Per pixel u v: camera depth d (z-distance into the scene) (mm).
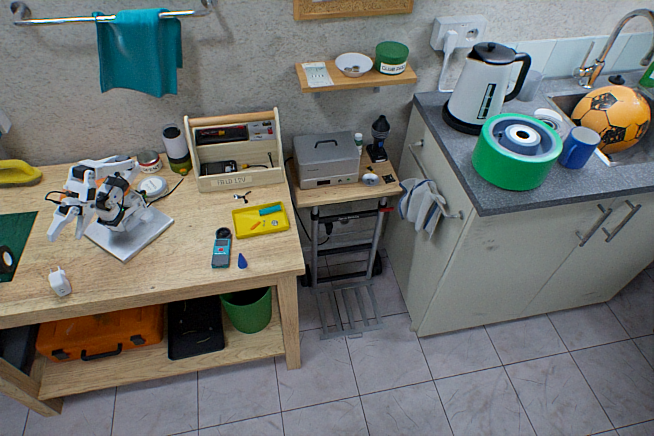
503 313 1689
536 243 1299
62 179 1272
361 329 1790
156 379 1635
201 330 1580
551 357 1744
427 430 1547
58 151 1302
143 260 1091
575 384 1674
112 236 1118
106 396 1589
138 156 1293
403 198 1365
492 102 1185
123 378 1459
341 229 1911
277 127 1197
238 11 1097
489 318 1699
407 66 1246
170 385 1622
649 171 1170
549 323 1845
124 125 1281
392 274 1986
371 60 1206
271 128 1302
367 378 1664
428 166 1361
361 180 1424
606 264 1531
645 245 1475
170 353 1510
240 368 1674
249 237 1150
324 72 1208
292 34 1173
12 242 1113
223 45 1157
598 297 1774
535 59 1401
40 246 1109
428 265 1478
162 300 1117
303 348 1736
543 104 1368
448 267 1319
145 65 1064
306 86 1160
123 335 1441
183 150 1253
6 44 1042
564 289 1629
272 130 1296
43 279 1045
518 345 1774
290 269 1087
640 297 1947
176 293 1056
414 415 1579
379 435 1531
